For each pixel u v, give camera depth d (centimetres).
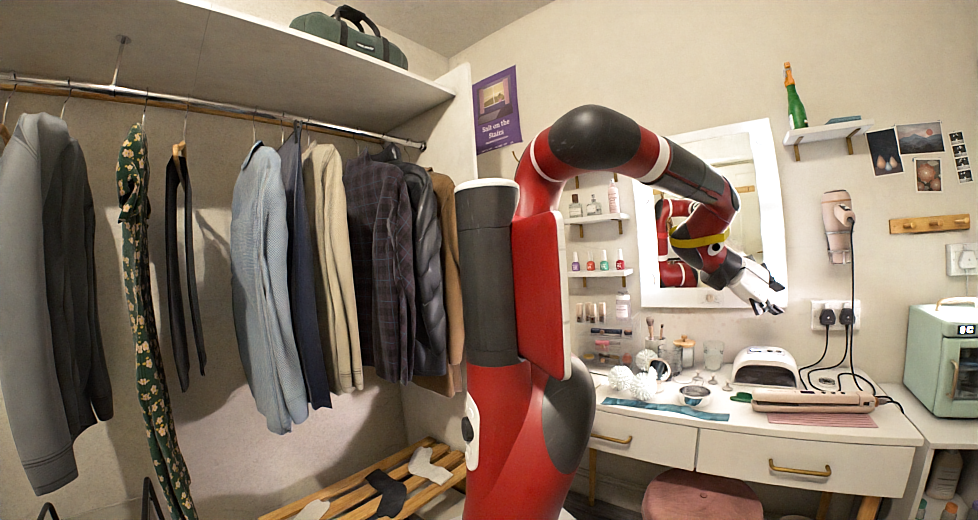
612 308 125.1
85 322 49.0
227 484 82.0
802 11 72.6
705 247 65.5
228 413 87.1
